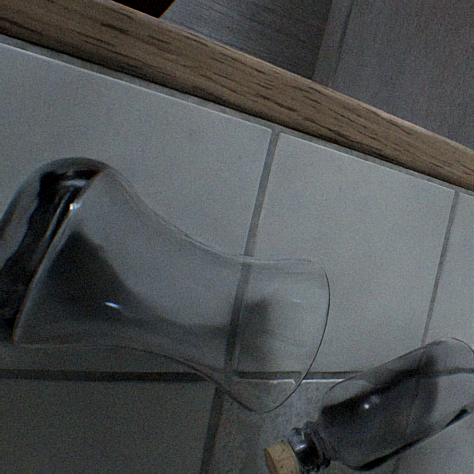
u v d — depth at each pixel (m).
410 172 0.233
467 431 0.285
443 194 0.248
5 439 0.138
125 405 0.161
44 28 0.132
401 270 0.236
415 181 0.235
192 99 0.165
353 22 1.049
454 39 0.782
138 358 0.162
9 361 0.137
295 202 0.195
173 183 0.163
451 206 0.253
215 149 0.171
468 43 0.754
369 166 0.216
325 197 0.204
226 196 0.176
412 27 0.877
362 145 0.212
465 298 0.268
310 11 1.093
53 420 0.146
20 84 0.130
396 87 0.878
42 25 0.131
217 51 0.166
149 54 0.152
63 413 0.148
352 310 0.220
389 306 0.234
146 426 0.167
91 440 0.155
